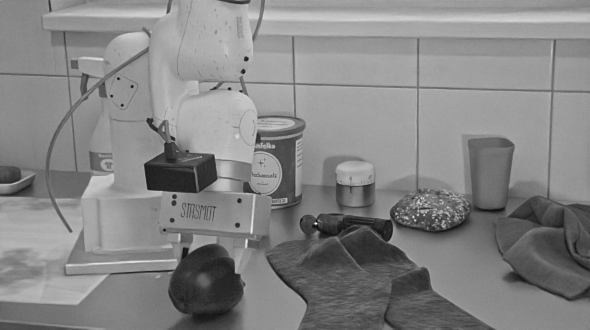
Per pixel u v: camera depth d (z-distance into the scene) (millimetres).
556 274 1289
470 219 1540
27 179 1749
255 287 1307
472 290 1282
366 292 1251
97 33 1773
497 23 1554
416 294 1258
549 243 1358
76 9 1814
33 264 1407
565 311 1217
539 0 1685
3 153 1887
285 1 1802
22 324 1230
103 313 1244
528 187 1635
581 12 1605
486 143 1603
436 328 1164
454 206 1511
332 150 1710
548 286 1279
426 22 1583
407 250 1421
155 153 1391
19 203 1673
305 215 1487
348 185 1599
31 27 1805
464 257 1391
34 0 1790
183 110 1232
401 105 1658
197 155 1160
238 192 1226
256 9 1766
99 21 1733
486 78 1609
